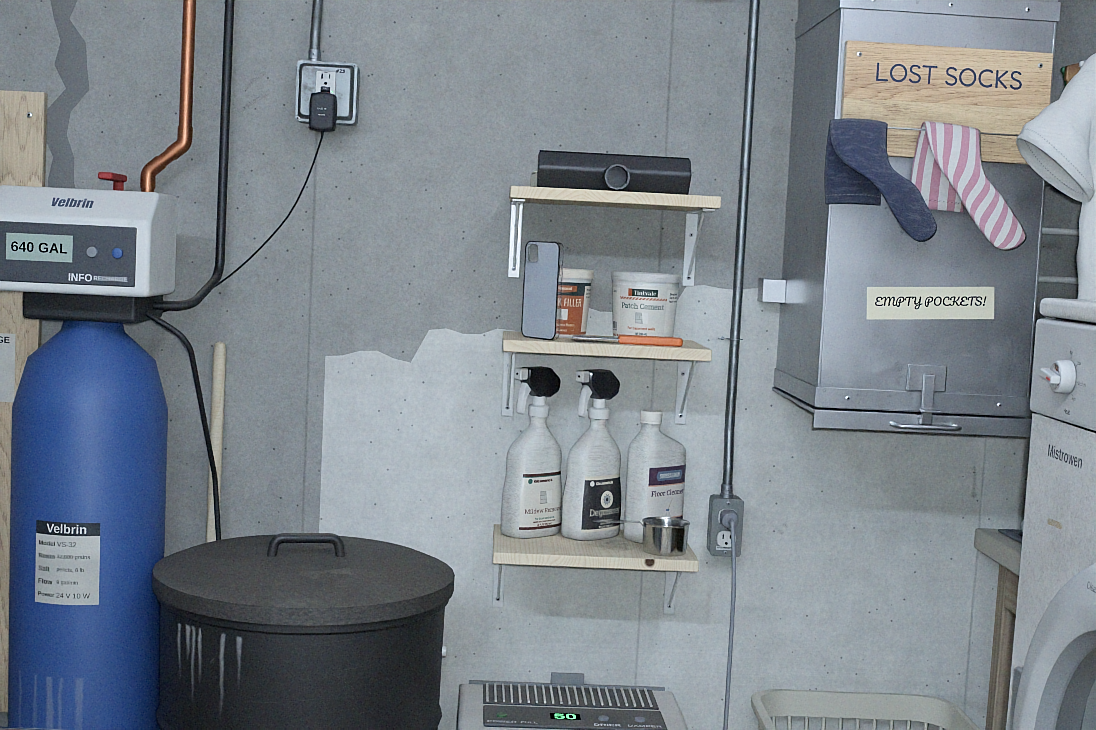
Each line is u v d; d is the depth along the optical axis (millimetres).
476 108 2448
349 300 2469
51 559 2169
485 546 2513
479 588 2519
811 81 2310
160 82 2428
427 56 2438
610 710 2358
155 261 2145
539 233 2470
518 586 2520
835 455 2518
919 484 2528
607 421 2501
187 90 2350
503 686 2456
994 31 2131
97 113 2429
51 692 2186
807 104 2333
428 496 2502
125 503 2196
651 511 2391
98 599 2185
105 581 2188
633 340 2286
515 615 2525
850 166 2051
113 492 2182
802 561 2533
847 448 2518
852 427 2166
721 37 2451
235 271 2391
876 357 2167
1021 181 2152
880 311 2161
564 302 2354
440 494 2502
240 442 2484
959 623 2551
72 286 2106
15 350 2439
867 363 2168
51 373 2167
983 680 2562
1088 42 2471
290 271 2462
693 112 2460
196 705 2073
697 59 2453
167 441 2480
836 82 2133
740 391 2504
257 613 2009
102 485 2172
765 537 2527
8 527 2465
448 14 2433
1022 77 2122
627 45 2447
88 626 2183
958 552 2540
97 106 2428
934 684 2559
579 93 2452
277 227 2455
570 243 2473
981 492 2532
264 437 2484
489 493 2505
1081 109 1972
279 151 2444
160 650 2176
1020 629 1628
